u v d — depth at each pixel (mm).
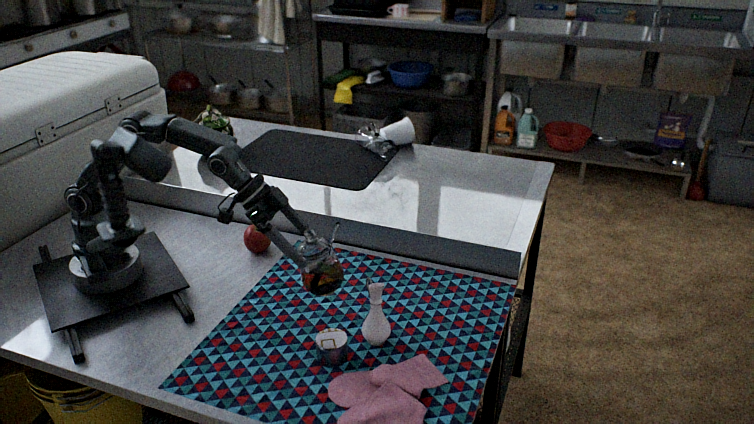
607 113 4162
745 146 3467
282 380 1149
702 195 3635
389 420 1057
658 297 2831
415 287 1402
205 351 1220
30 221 1654
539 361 2470
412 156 2041
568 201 3650
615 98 4098
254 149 2094
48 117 1655
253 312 1326
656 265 3059
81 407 1441
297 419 1068
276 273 1454
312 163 1991
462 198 1779
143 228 949
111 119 1850
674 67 3370
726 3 3568
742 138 3662
